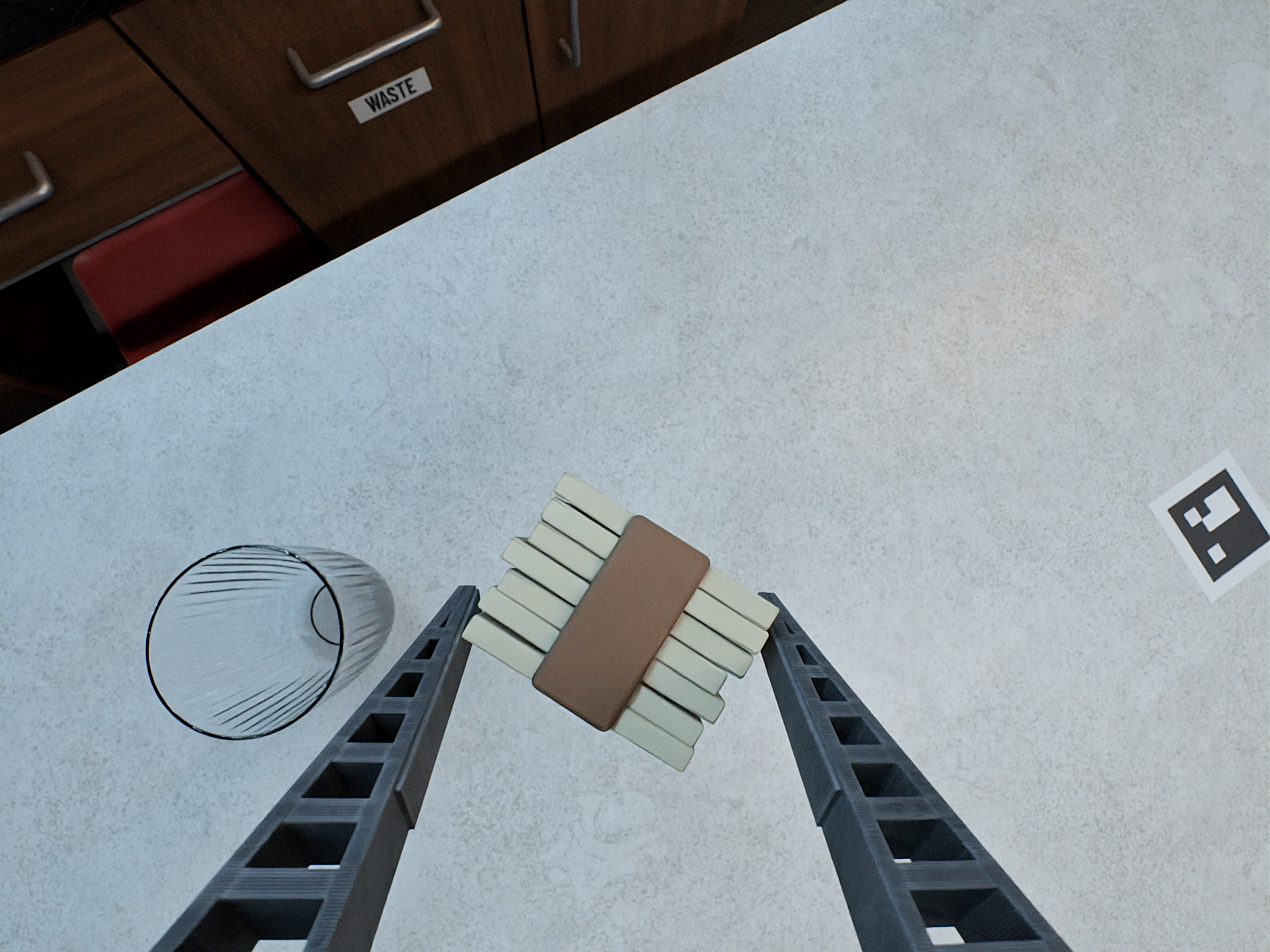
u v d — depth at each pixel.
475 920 0.271
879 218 0.332
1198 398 0.333
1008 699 0.302
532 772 0.281
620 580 0.097
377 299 0.304
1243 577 0.321
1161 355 0.334
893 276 0.328
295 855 0.069
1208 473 0.327
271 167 0.550
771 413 0.312
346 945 0.058
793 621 0.108
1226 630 0.316
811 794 0.083
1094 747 0.302
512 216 0.316
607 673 0.096
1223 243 0.347
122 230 0.778
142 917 0.260
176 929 0.054
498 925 0.271
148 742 0.270
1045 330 0.331
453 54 0.550
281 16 0.437
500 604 0.100
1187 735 0.307
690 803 0.284
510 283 0.311
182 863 0.264
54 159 0.436
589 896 0.276
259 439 0.291
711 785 0.286
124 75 0.413
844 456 0.312
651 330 0.313
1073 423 0.325
